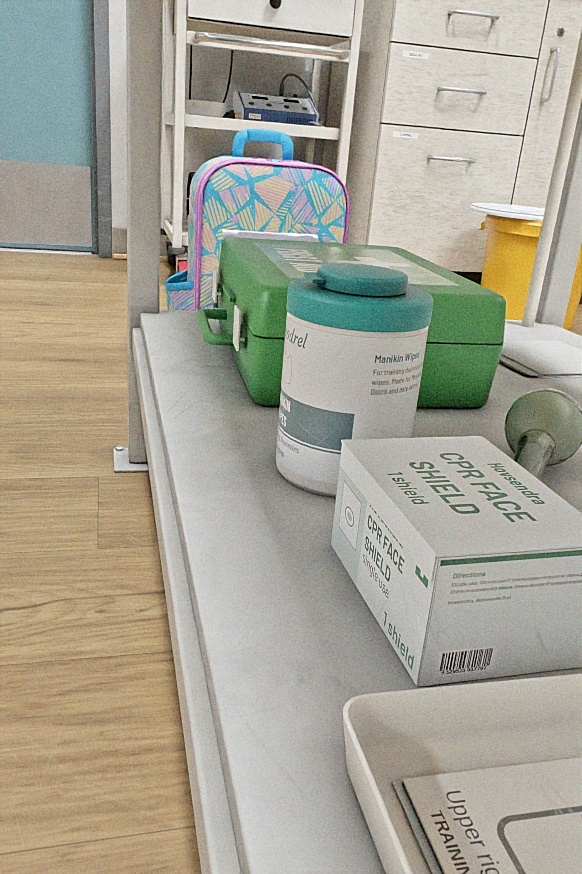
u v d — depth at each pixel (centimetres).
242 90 254.2
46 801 53.9
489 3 205.7
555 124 222.5
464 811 27.8
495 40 209.7
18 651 68.4
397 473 40.0
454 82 211.4
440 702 30.6
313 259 80.5
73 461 106.8
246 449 59.4
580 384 84.3
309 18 203.5
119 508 95.0
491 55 210.9
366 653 37.0
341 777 29.7
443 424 68.5
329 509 50.9
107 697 63.9
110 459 108.4
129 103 89.2
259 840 26.8
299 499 52.0
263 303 65.0
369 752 30.2
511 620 34.8
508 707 31.5
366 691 34.4
